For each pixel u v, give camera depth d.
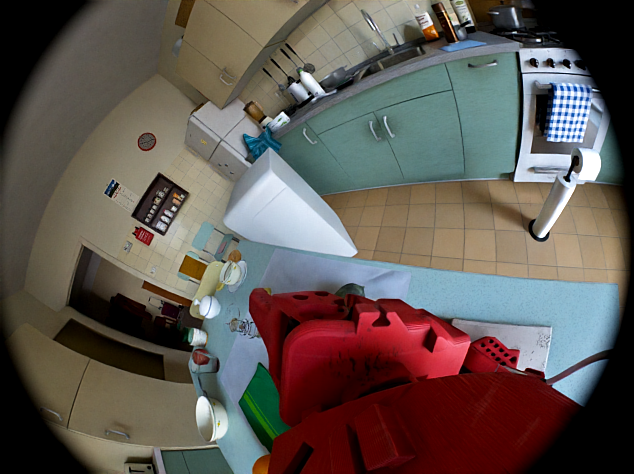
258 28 0.576
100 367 0.449
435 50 0.367
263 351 0.346
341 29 0.655
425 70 0.436
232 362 0.390
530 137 0.318
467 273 0.179
